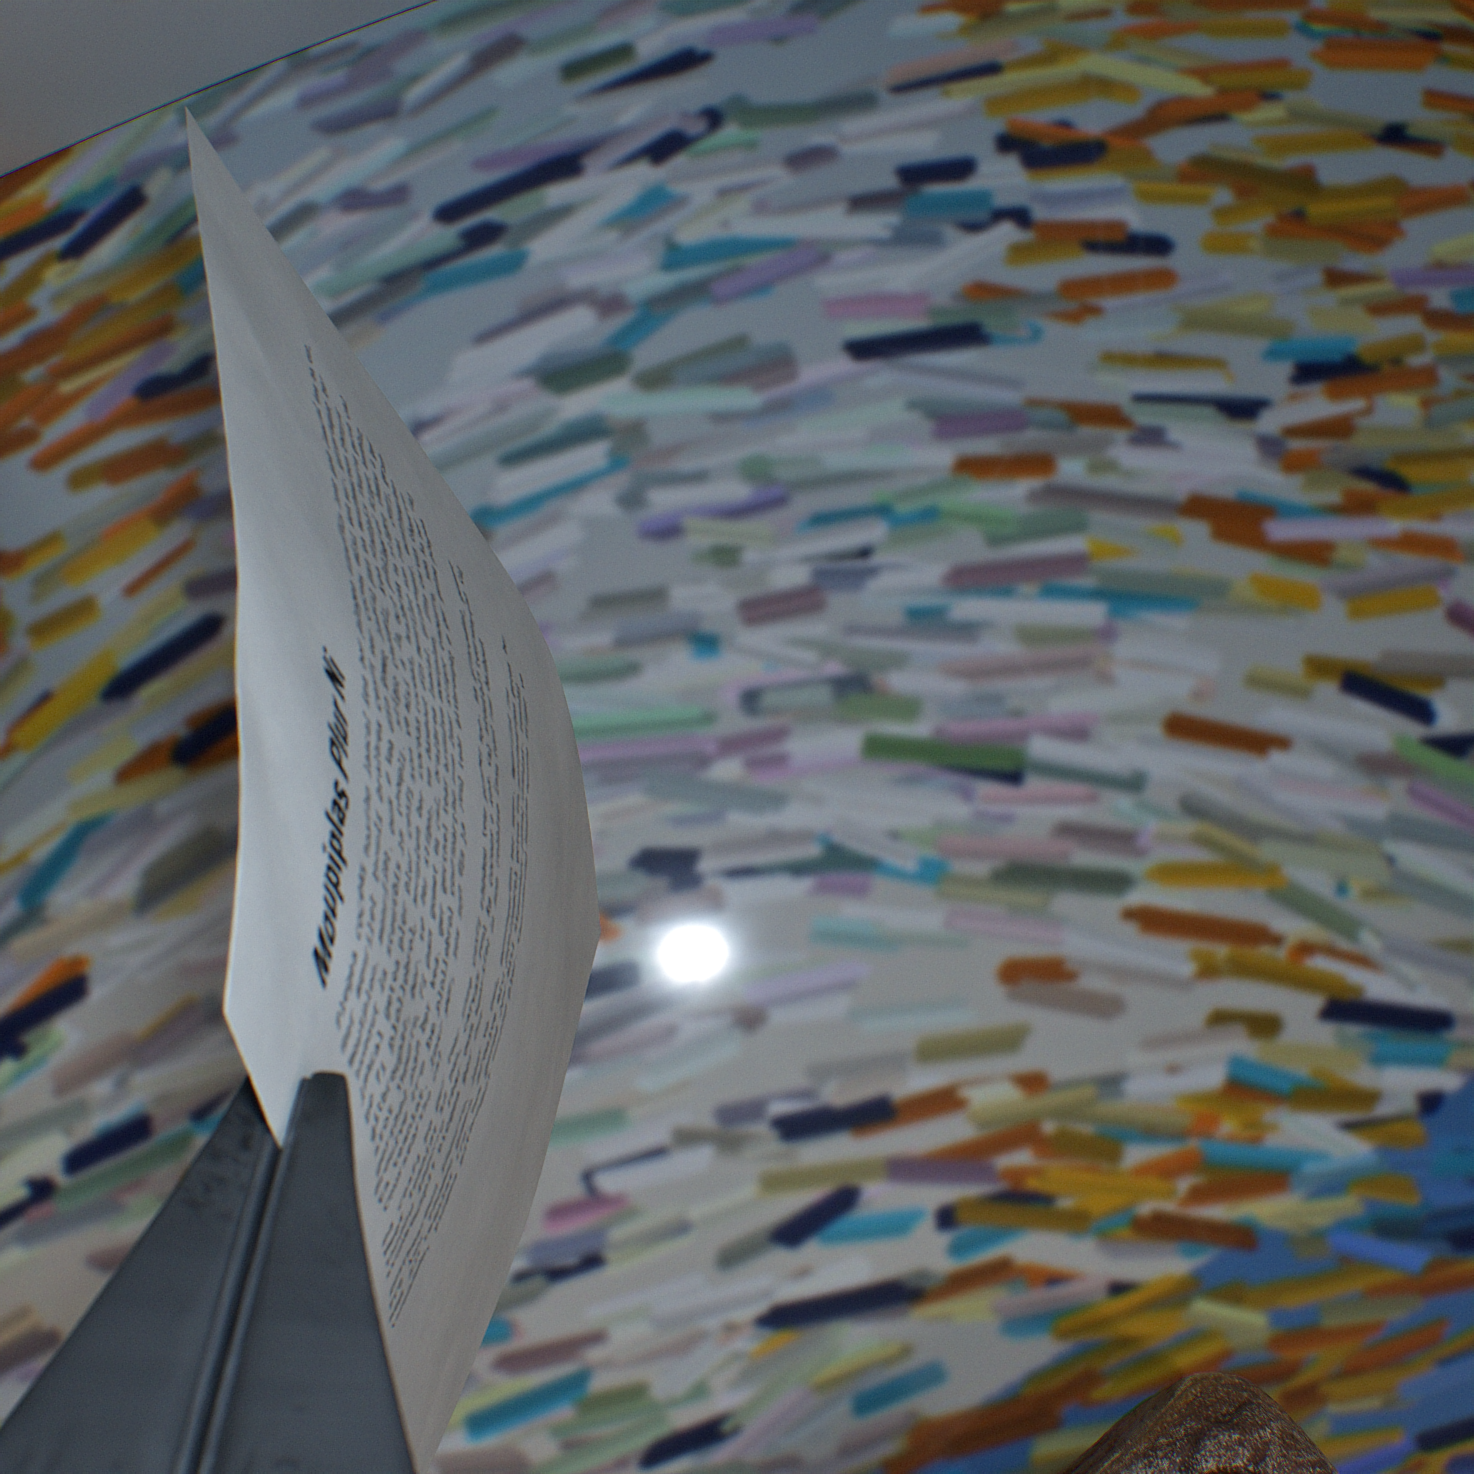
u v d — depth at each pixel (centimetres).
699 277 66.8
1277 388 67.5
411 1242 28.8
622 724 64.6
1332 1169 63.9
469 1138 32.0
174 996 62.5
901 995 63.9
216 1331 16.1
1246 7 69.7
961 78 68.5
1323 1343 63.0
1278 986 64.6
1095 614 66.0
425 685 30.4
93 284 65.6
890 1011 63.8
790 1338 62.1
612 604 65.1
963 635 65.6
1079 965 64.3
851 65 68.3
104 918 62.7
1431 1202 63.9
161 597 64.3
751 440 66.1
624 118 67.5
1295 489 67.0
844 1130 63.2
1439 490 67.4
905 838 64.6
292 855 20.6
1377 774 65.8
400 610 30.7
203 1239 17.1
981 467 66.5
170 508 64.7
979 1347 62.4
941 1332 62.4
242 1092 19.4
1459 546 67.1
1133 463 66.8
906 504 66.1
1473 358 68.2
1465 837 65.7
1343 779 65.7
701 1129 62.9
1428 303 68.4
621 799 64.2
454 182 66.8
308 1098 19.4
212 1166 18.2
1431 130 69.4
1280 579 66.6
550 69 67.6
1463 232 68.9
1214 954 64.6
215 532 64.7
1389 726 66.1
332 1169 18.3
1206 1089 64.0
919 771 64.9
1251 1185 63.7
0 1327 60.5
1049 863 64.7
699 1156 62.8
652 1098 63.0
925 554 65.9
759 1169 62.9
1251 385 67.5
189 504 64.7
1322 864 65.3
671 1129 62.9
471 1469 60.9
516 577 65.0
